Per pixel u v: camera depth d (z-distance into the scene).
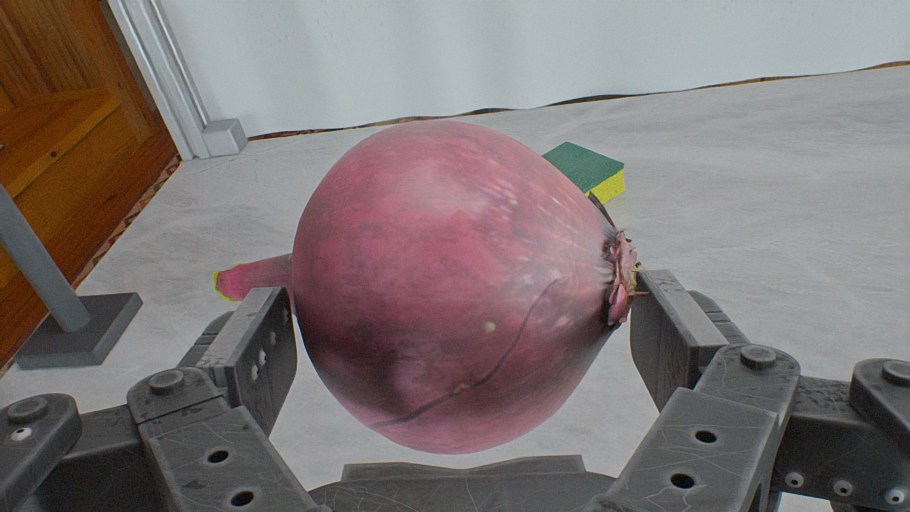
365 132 0.632
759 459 0.073
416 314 0.114
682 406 0.083
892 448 0.094
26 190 2.057
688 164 0.492
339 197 0.125
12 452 0.089
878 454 0.094
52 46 2.399
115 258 0.525
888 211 0.411
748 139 0.506
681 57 0.573
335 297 0.120
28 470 0.087
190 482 0.074
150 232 0.549
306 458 0.336
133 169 2.467
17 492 0.085
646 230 0.438
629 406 0.328
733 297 0.375
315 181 0.571
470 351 0.116
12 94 2.519
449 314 0.114
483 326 0.115
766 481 0.083
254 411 0.120
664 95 0.588
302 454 0.338
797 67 0.571
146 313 0.459
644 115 0.564
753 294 0.374
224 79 0.634
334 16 0.585
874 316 0.347
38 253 0.405
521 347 0.118
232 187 0.588
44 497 0.096
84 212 2.253
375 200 0.119
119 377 0.410
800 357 0.334
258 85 0.639
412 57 0.604
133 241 0.542
